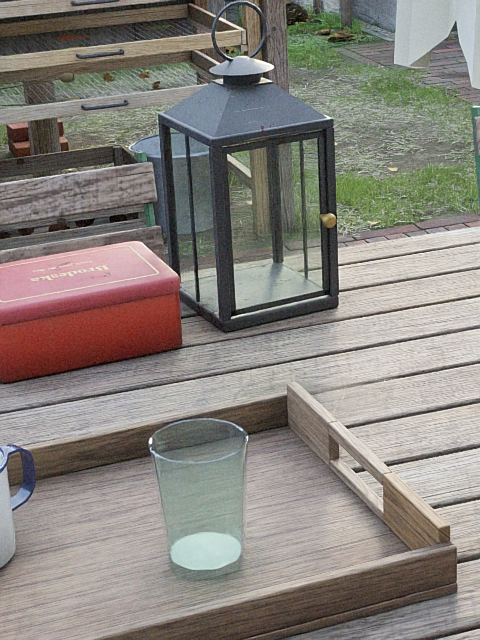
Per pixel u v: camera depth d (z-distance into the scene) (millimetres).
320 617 978
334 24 7254
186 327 1518
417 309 1530
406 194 4463
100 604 1011
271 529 1096
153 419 1221
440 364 1391
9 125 5189
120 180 1896
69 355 1415
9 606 1015
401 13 1283
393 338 1459
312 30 7168
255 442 1237
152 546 1082
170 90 3930
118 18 4358
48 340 1402
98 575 1048
